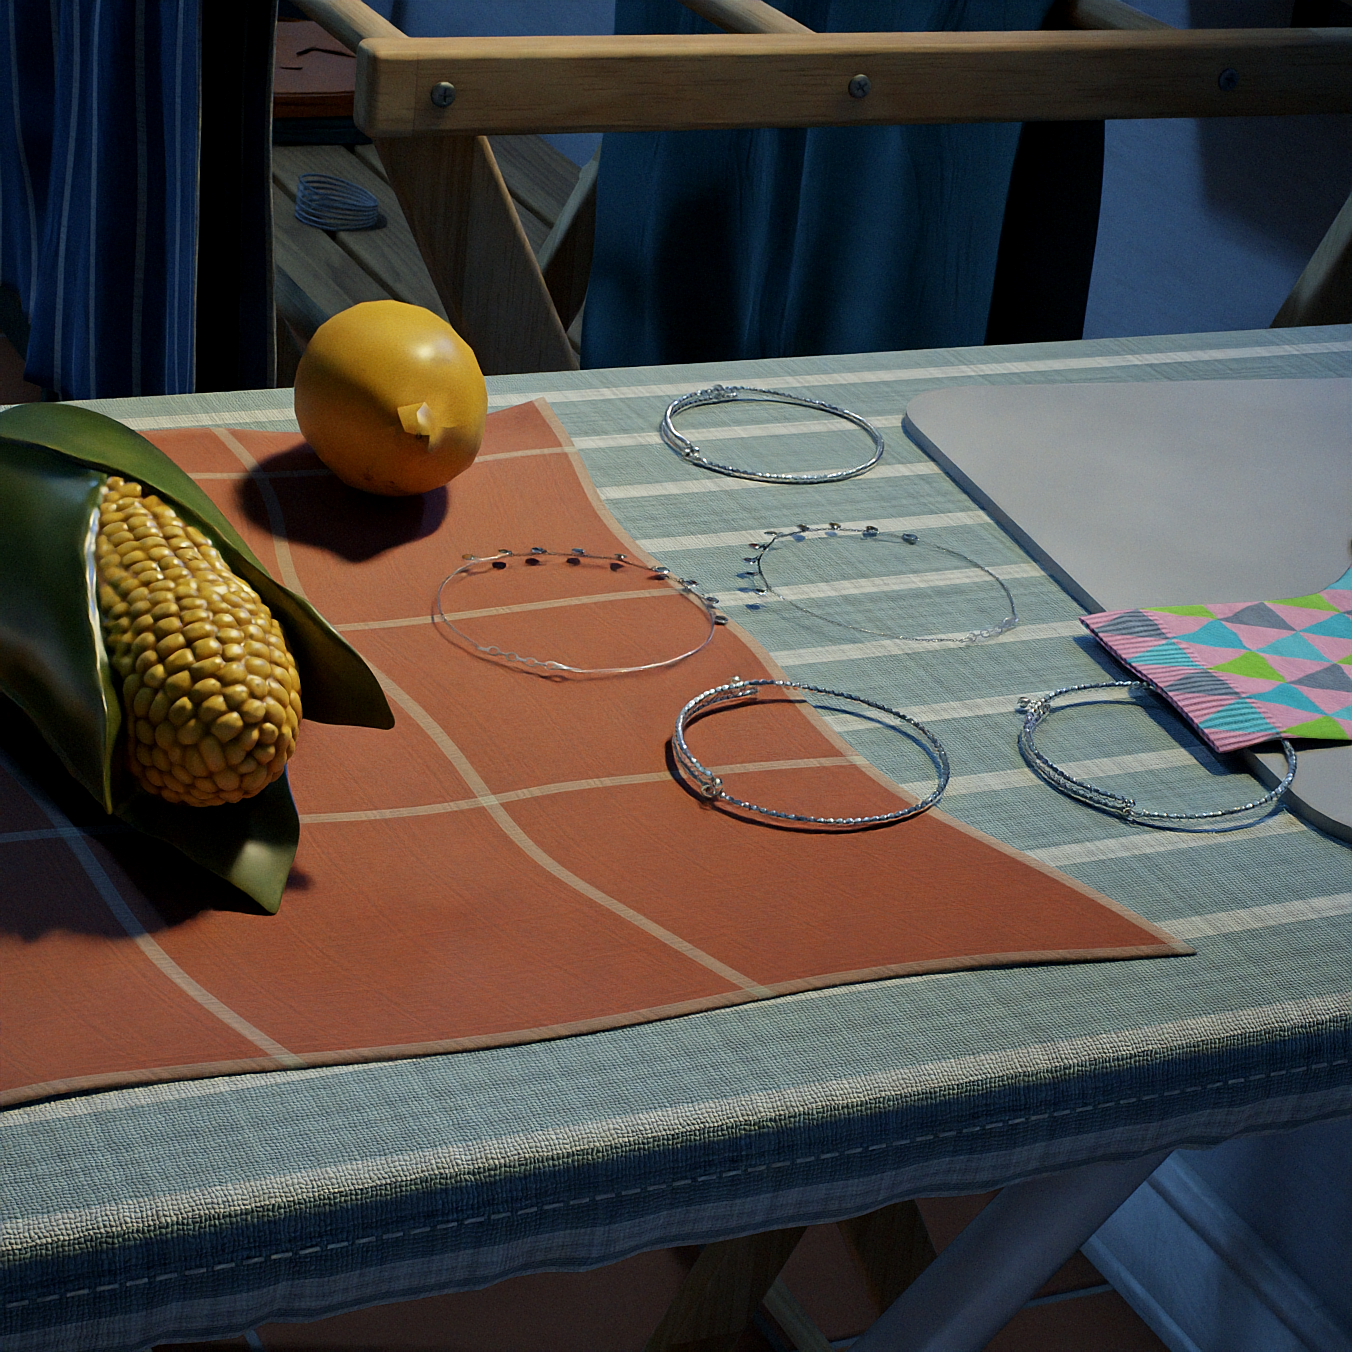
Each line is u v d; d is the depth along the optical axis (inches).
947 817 26.67
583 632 29.25
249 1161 21.20
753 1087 22.68
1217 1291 76.32
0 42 56.97
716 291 59.12
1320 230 69.36
